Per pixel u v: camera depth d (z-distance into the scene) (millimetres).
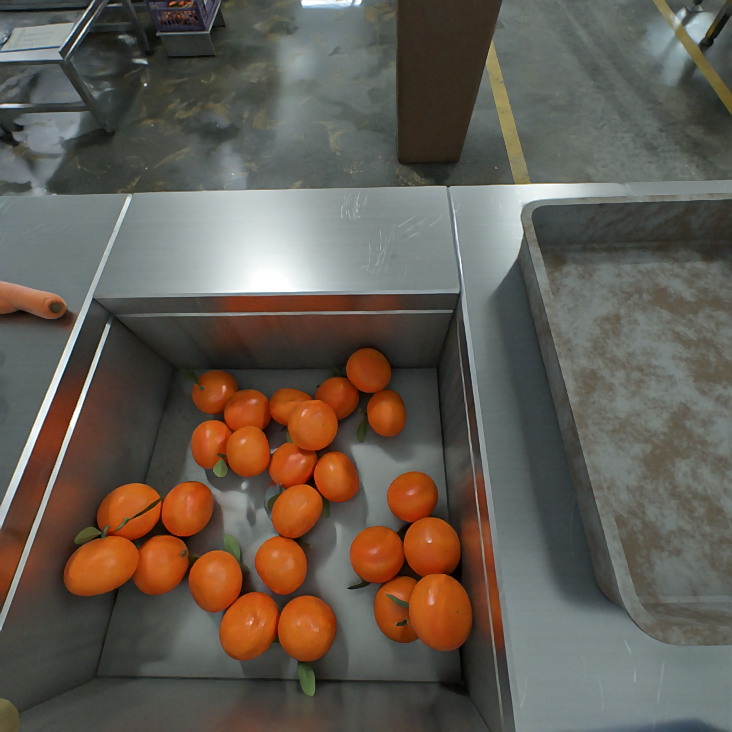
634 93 2048
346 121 2018
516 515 327
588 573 306
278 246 472
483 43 1391
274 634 427
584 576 305
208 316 483
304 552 499
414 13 1311
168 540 465
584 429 297
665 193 491
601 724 265
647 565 304
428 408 582
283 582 432
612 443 347
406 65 1459
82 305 441
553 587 302
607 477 334
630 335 396
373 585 480
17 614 354
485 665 345
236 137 1987
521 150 1870
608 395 368
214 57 2346
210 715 350
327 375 612
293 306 462
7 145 2018
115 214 506
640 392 368
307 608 426
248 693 404
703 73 2109
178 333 522
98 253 476
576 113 1987
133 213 506
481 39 1380
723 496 325
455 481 475
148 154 1948
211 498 505
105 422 470
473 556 386
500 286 434
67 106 1904
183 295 445
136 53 2397
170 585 449
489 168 1820
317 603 439
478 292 431
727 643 235
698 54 2194
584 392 370
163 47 2419
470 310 421
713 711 267
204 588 429
